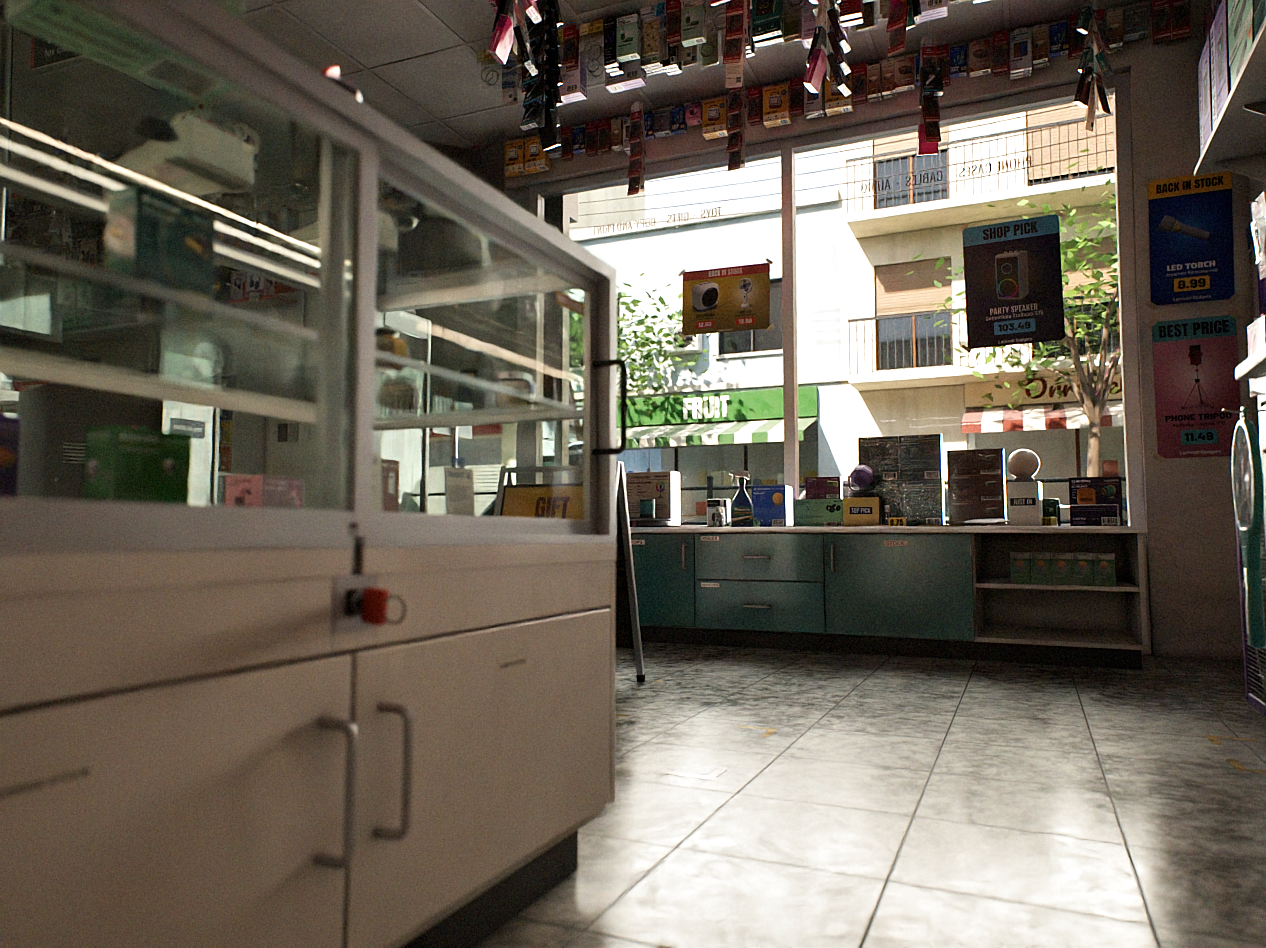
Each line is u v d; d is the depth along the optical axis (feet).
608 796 4.466
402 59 14.787
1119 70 13.470
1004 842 4.931
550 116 12.102
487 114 16.661
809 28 12.549
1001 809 5.520
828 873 4.455
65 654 1.994
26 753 1.913
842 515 14.052
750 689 9.734
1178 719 8.310
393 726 2.983
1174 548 12.672
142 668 2.161
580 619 4.244
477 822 3.415
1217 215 12.742
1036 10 13.497
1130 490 13.108
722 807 5.515
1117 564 13.061
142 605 2.164
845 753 6.892
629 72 13.661
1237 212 12.661
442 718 3.230
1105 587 11.489
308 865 2.625
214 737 2.338
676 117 15.927
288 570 2.581
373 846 2.880
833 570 12.681
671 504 15.332
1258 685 7.195
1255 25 9.178
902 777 6.221
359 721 2.834
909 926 3.868
